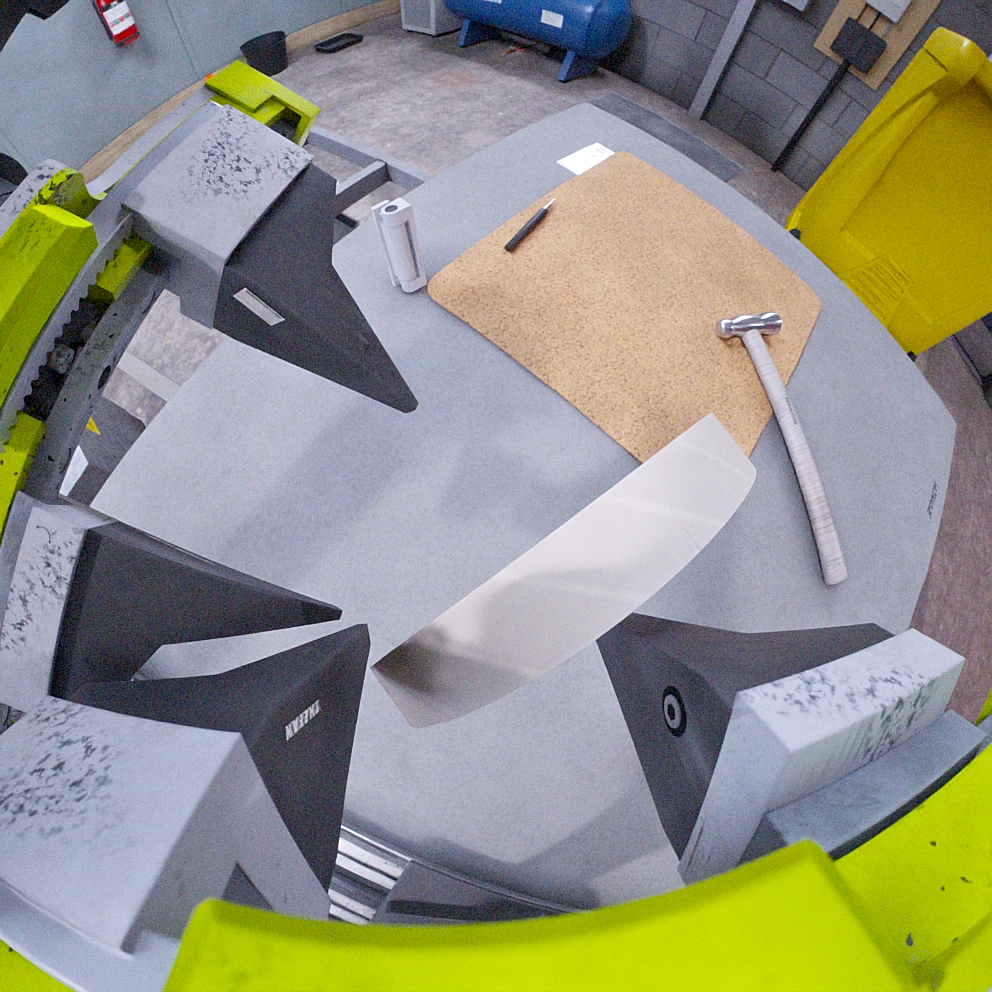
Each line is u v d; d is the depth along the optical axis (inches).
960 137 17.82
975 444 55.59
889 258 39.38
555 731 12.89
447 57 66.62
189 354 47.13
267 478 13.94
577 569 2.60
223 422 14.23
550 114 62.00
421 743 12.53
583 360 15.50
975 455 54.95
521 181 17.64
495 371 15.28
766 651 2.05
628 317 16.09
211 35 47.48
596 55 57.56
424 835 11.80
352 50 67.11
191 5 36.62
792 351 16.60
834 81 37.96
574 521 2.66
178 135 2.12
